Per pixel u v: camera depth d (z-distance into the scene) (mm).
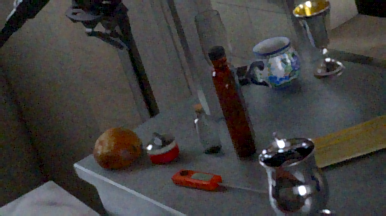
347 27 2450
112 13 1908
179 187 2003
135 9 3670
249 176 1959
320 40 2213
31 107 4143
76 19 1974
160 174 2074
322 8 2237
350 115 2056
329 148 1946
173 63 3825
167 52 3801
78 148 3942
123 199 2171
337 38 2410
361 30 2410
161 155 2102
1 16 3934
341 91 2163
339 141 1961
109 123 3700
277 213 1734
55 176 4305
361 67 2237
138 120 3766
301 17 2188
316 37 2209
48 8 3544
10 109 4249
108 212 2278
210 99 2197
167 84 3802
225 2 2633
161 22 3767
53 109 3959
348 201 1778
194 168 2054
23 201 2467
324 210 1754
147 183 2057
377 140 1916
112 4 1928
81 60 3594
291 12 2305
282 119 2129
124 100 3719
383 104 2056
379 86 2131
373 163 1866
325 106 2123
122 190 2081
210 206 1903
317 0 2238
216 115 2212
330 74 2236
